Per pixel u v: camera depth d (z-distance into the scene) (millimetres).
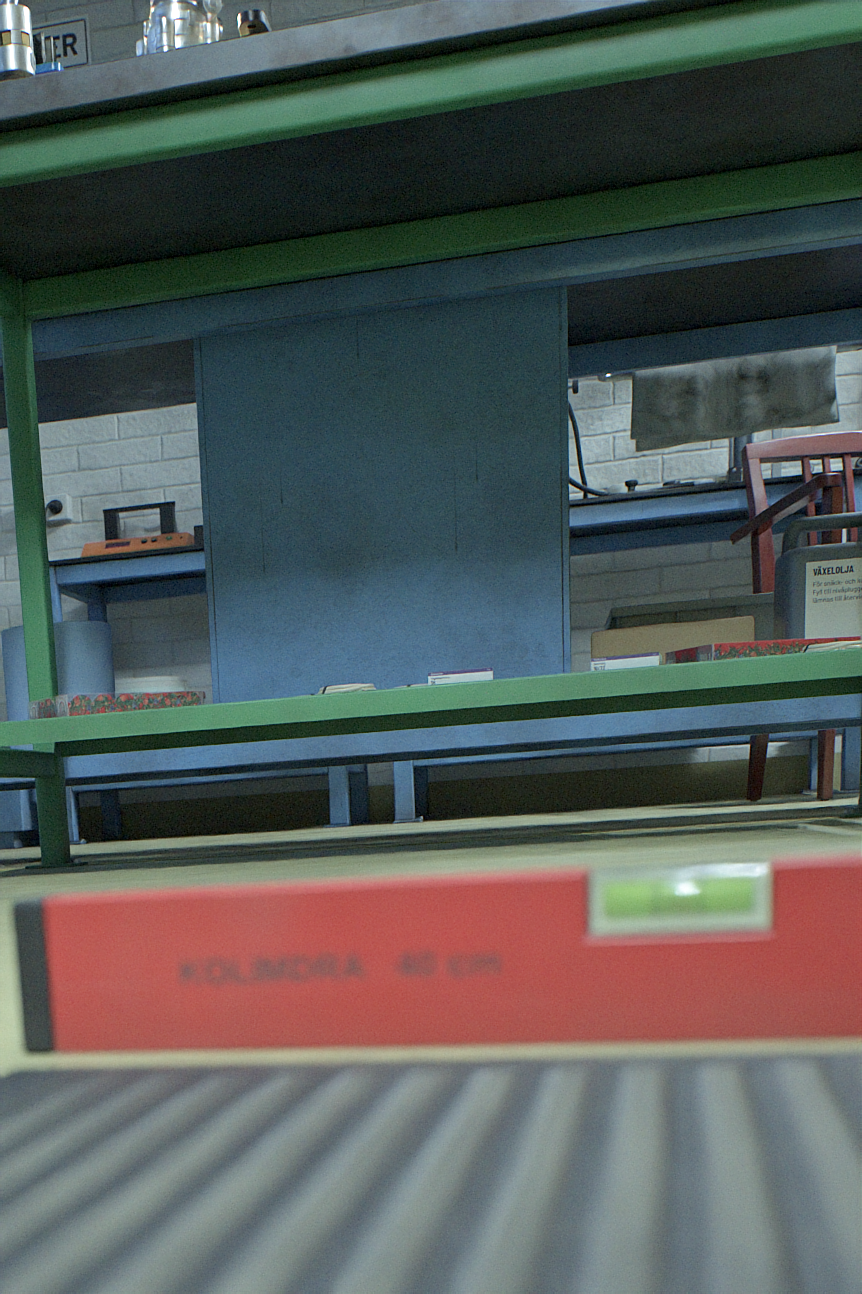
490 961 485
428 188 2220
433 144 2071
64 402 3204
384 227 2343
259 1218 268
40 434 5188
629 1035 477
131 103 1890
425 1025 496
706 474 4770
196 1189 291
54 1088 411
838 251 2601
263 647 2715
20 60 2157
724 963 464
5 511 5267
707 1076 365
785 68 1919
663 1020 473
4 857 3722
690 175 2240
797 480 4131
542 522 2573
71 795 4802
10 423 2521
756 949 460
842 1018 457
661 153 2154
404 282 2506
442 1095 365
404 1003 496
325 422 2616
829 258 2633
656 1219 250
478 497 2587
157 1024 524
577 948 476
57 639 2819
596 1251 235
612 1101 344
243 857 2496
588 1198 266
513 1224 253
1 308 2442
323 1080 395
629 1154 295
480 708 2468
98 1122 361
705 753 4935
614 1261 230
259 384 2626
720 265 2630
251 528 2678
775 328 2958
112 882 1905
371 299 2522
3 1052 555
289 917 502
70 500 5197
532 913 478
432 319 2546
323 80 1848
